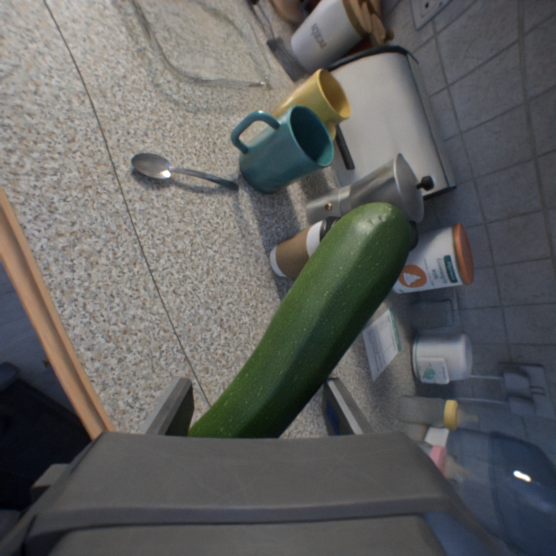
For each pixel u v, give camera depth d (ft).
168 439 0.230
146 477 0.188
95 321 0.704
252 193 1.164
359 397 1.499
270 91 1.354
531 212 1.574
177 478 0.189
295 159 0.955
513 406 1.927
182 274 0.905
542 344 1.759
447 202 1.907
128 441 0.222
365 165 1.516
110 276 0.748
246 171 1.107
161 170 0.888
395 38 1.731
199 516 0.165
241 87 1.211
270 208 1.223
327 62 1.571
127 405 0.724
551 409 1.832
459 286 2.046
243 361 1.018
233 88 1.175
